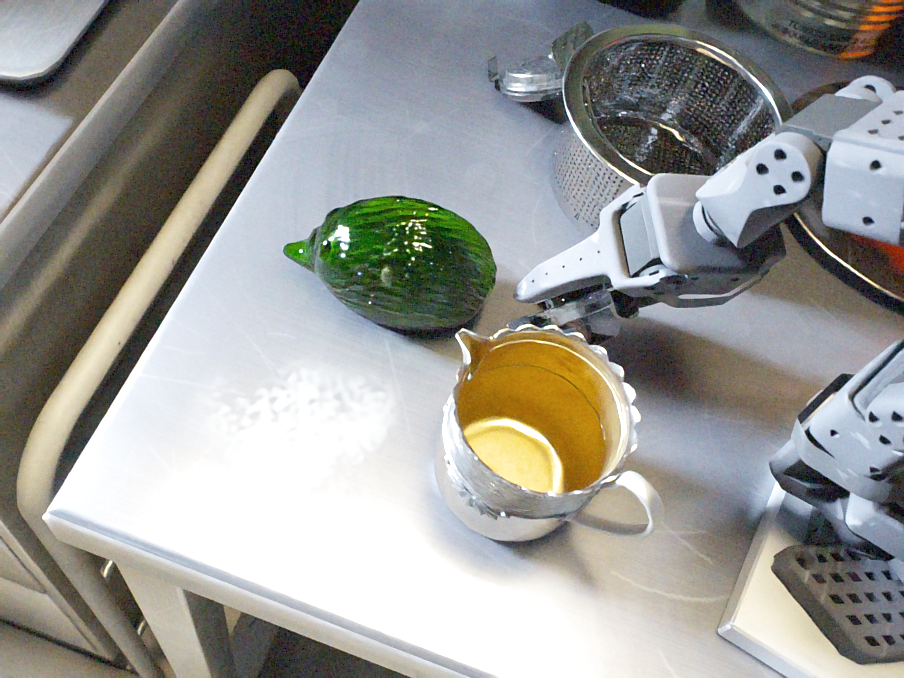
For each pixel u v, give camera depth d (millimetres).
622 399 385
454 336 476
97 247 605
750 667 411
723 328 509
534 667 395
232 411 433
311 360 454
